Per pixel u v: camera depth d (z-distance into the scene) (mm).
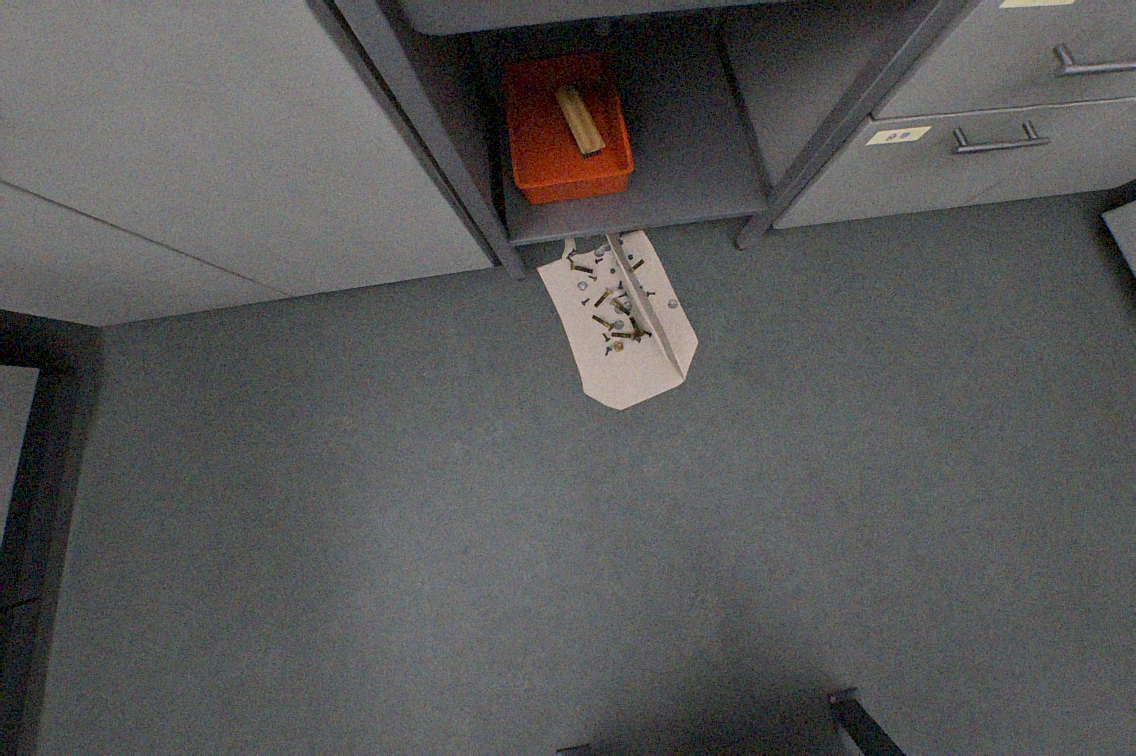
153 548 677
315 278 651
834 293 826
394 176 437
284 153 374
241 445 728
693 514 707
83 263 489
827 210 707
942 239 866
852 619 663
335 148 380
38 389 690
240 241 507
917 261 850
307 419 743
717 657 646
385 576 673
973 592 675
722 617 663
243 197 425
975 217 883
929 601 671
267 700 619
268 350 779
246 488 708
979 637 655
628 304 807
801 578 680
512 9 282
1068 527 705
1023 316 818
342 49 289
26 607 630
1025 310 822
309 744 603
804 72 581
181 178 380
